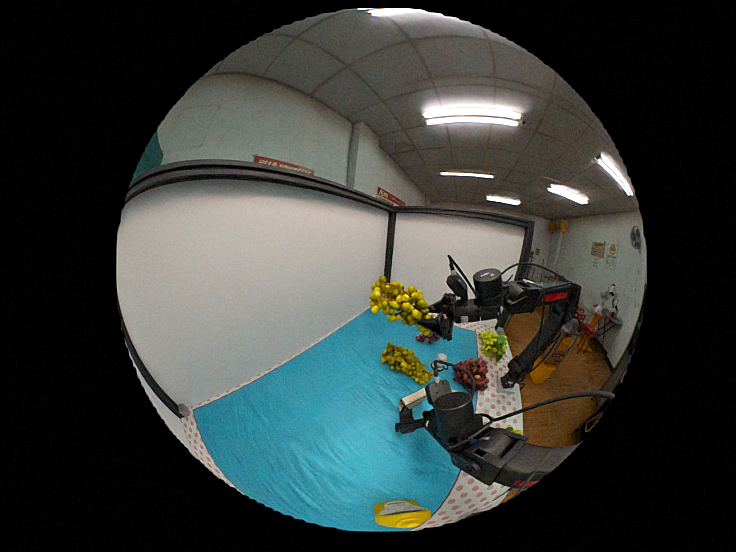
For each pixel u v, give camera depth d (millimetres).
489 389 299
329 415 245
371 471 96
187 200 88
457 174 2279
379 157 1881
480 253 650
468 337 603
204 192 123
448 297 336
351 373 410
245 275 271
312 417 225
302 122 738
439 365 422
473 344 548
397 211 826
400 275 961
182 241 102
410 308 313
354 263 682
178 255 96
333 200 480
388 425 234
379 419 253
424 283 875
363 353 512
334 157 1223
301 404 255
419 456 134
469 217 640
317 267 494
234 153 429
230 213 202
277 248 344
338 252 572
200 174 85
